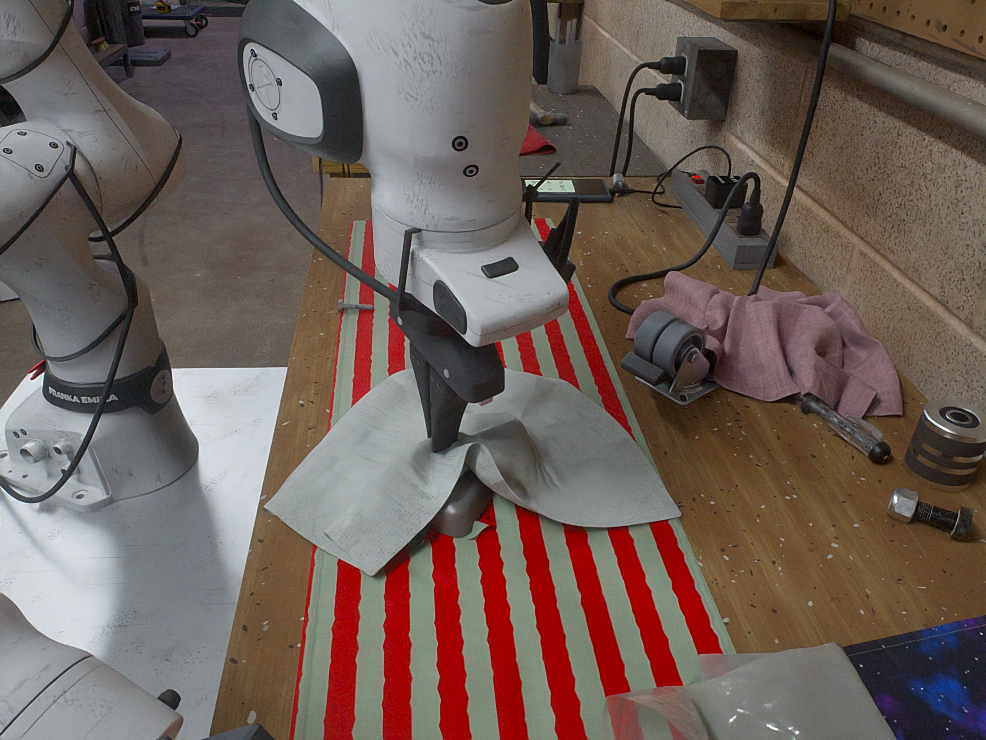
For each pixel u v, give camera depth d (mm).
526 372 761
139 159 751
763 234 983
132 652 698
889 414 714
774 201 1066
